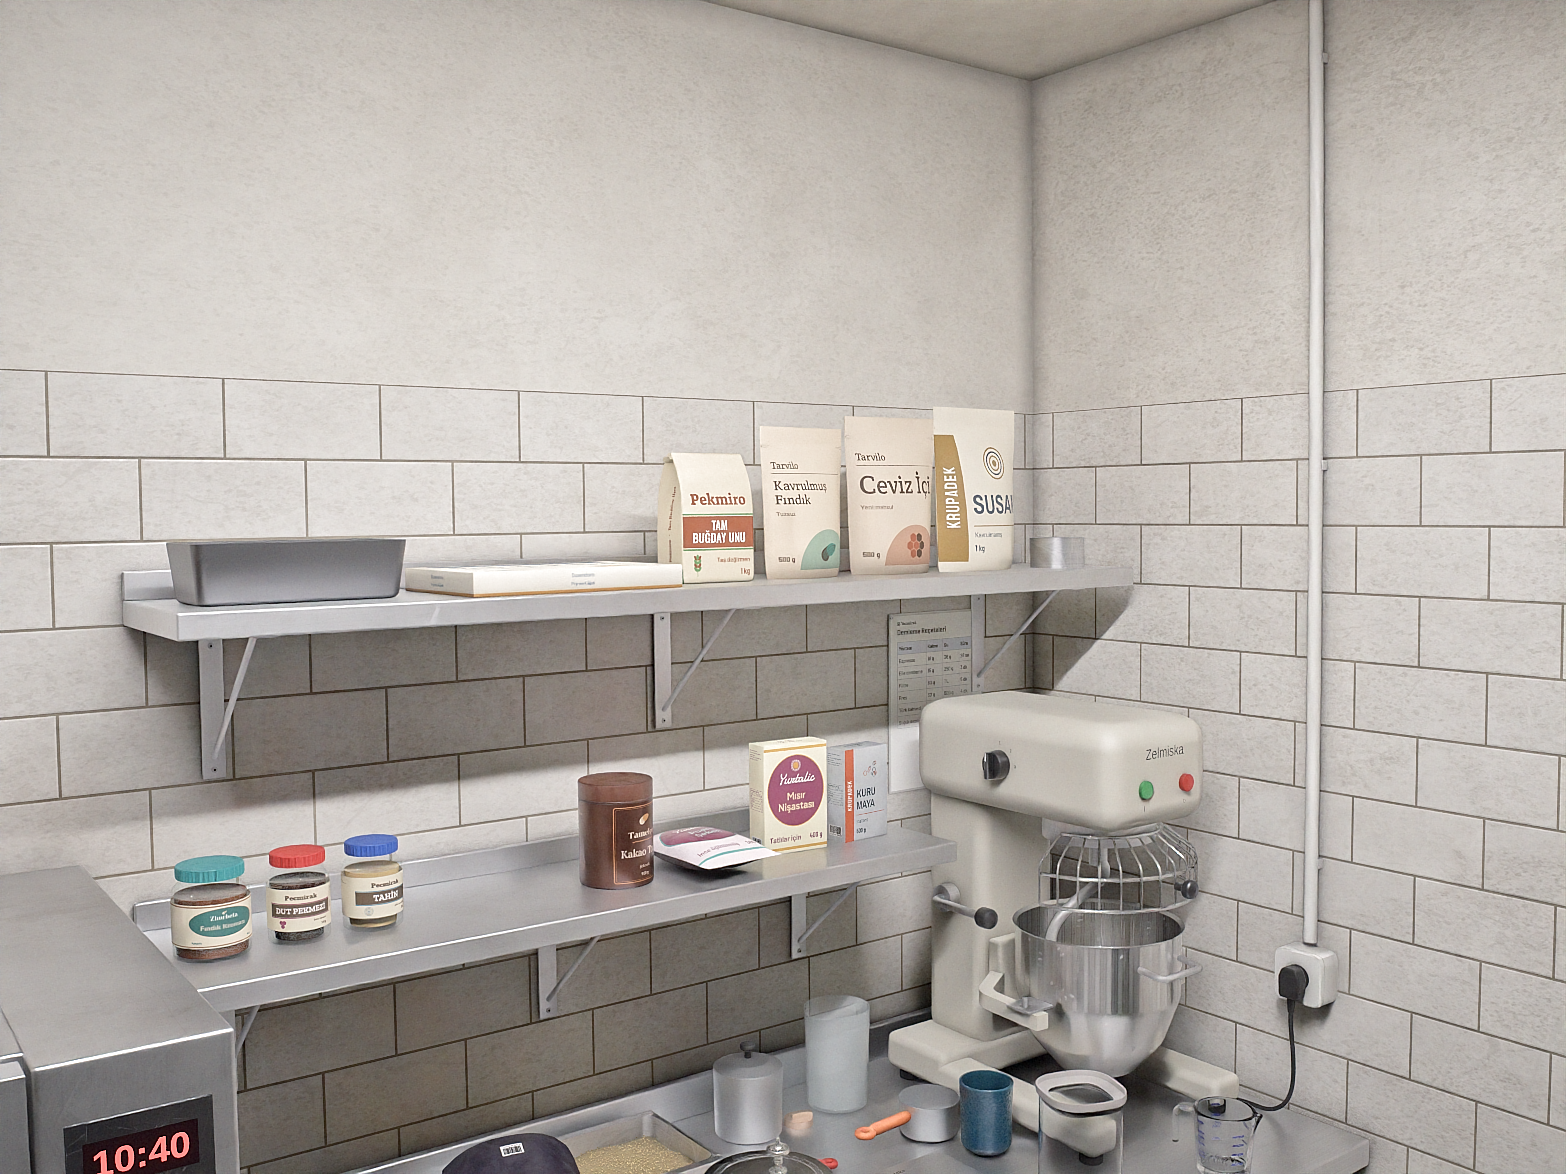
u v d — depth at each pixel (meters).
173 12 1.687
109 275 1.657
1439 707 1.971
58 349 1.627
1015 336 2.546
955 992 2.306
